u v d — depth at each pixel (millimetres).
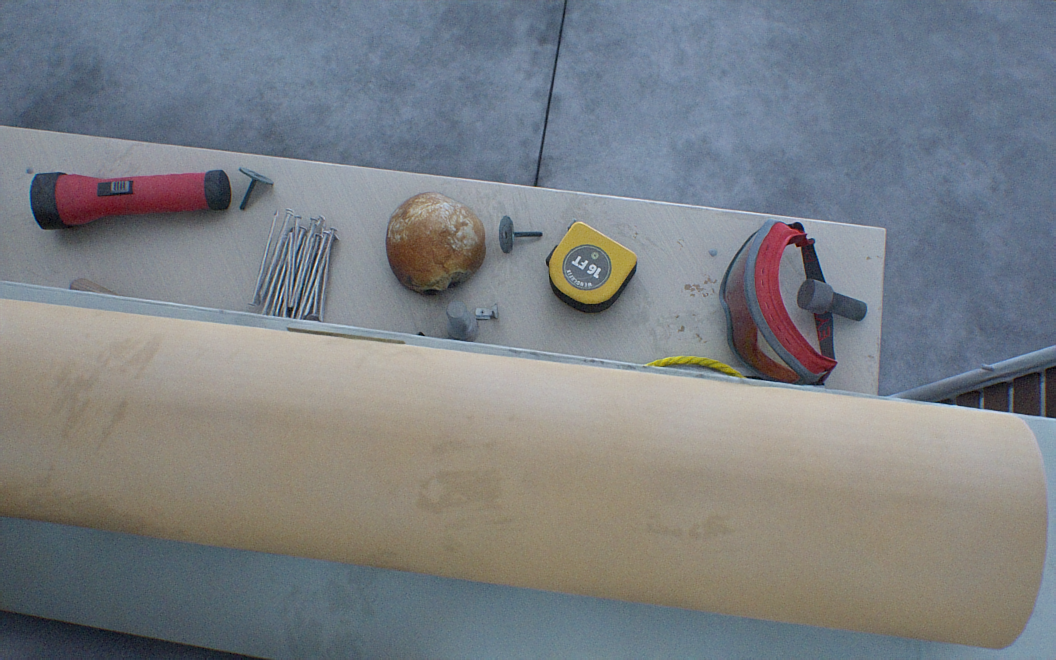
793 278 1036
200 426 462
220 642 537
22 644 481
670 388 475
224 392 467
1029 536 431
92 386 470
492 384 471
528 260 1055
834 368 1005
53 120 2025
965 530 433
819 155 1924
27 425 468
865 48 1989
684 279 1041
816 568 441
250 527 472
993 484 439
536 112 1980
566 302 1026
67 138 1124
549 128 1968
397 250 1015
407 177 1090
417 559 471
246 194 1080
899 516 436
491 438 454
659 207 1066
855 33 2000
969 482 439
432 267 1007
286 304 1038
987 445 451
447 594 539
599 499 446
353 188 1089
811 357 950
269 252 1071
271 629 538
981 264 1844
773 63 1988
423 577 542
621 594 469
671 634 528
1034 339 1797
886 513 437
